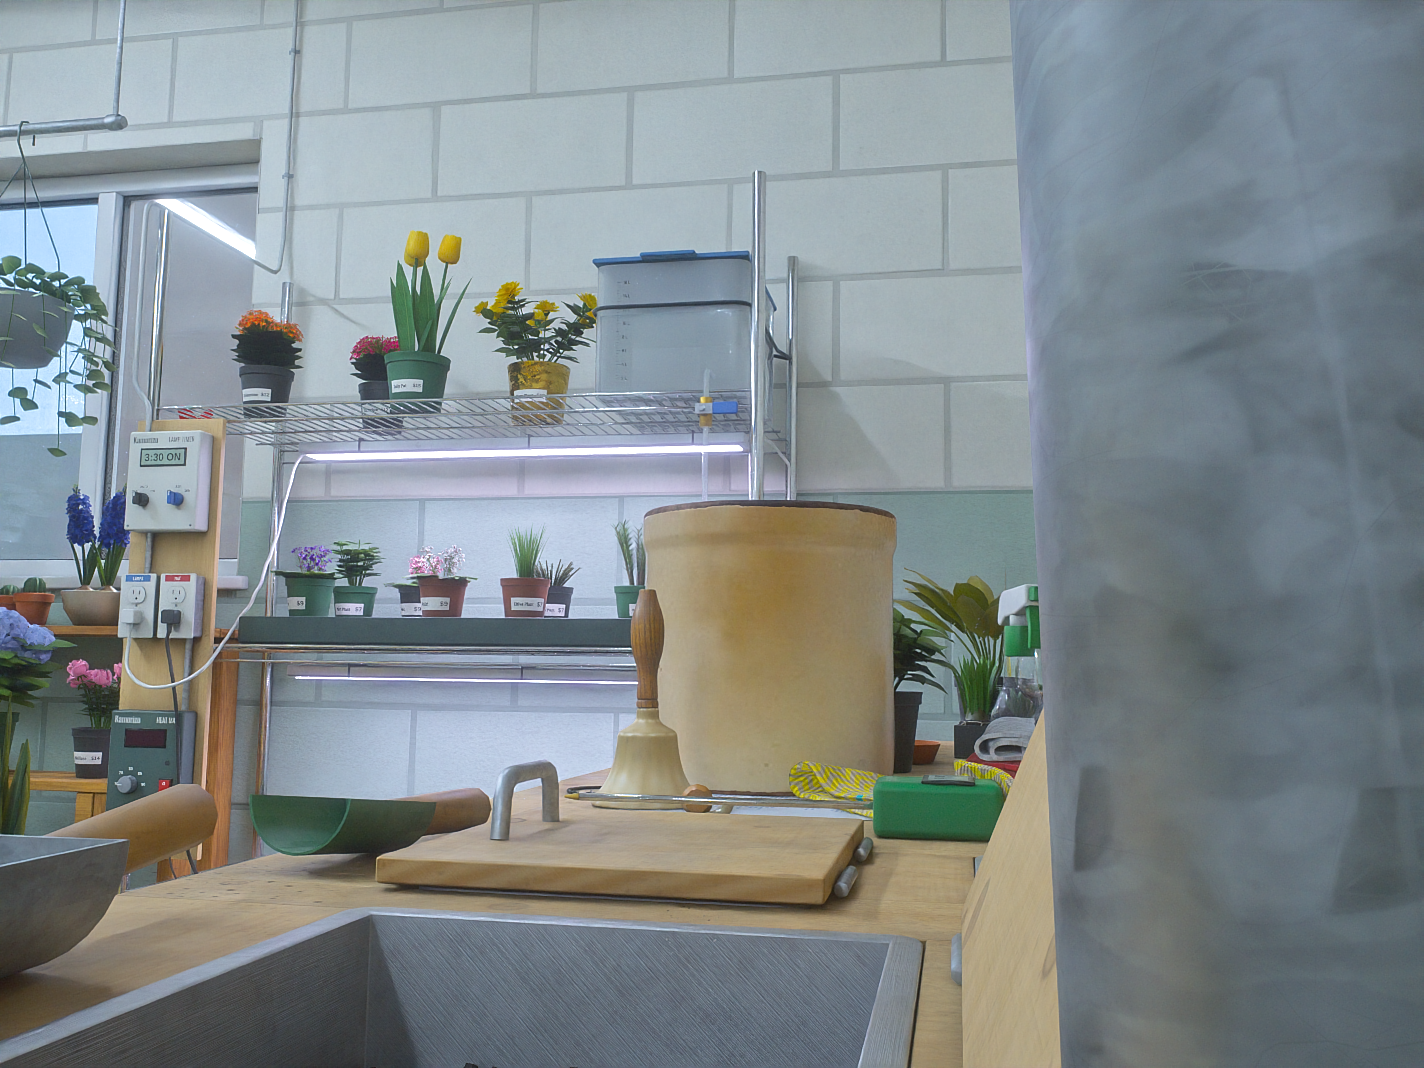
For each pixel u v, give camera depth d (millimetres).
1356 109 118
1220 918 120
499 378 2727
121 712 2216
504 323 2491
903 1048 325
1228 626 121
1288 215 120
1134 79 132
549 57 2790
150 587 2240
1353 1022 113
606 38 2768
